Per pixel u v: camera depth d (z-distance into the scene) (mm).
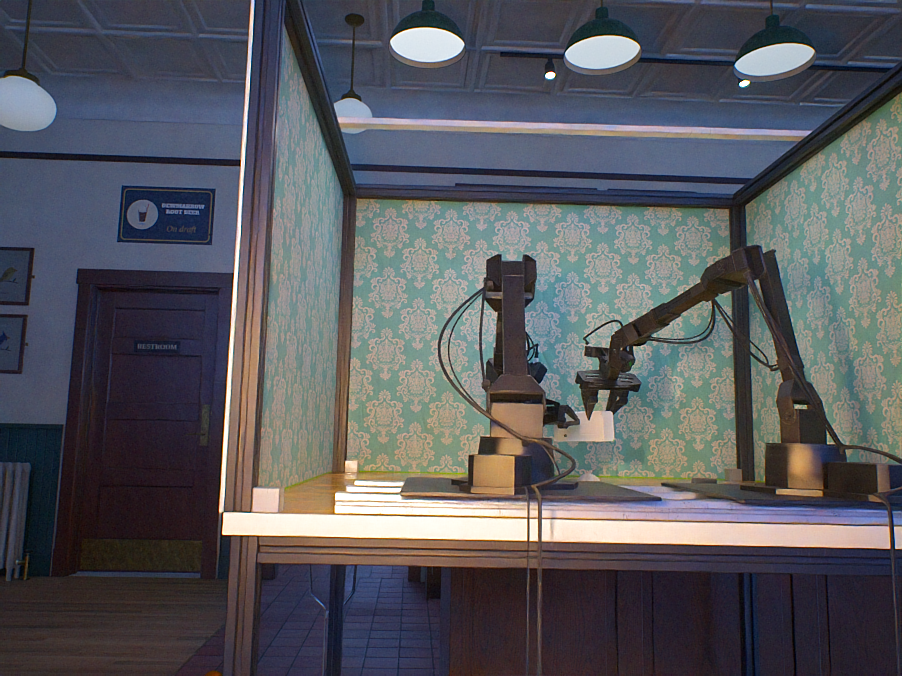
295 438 1620
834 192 1862
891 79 1591
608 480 2127
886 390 1630
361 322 2357
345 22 4582
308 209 1714
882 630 2400
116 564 5206
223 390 5272
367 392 2327
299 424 1666
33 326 5303
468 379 2338
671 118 5648
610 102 5543
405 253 2390
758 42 3123
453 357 2347
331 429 2220
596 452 2314
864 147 1737
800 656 2374
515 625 2357
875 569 1073
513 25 4578
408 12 4466
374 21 4557
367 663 3296
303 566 5659
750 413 2300
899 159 1605
